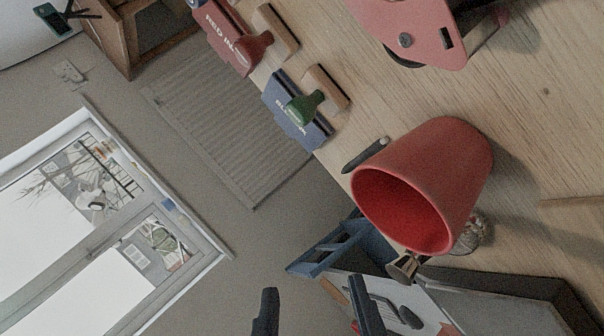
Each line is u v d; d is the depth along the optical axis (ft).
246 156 6.255
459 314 1.609
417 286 3.660
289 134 1.777
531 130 0.922
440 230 1.106
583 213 0.927
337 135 1.587
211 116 6.107
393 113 1.239
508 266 1.385
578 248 1.019
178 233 6.457
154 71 6.073
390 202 1.211
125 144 5.693
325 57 1.287
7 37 4.768
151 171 5.792
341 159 1.711
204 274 6.012
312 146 1.688
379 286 4.328
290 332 6.451
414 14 0.698
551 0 0.694
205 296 5.981
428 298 3.535
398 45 0.774
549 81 0.803
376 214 1.196
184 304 5.848
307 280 6.678
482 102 0.967
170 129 6.067
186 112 5.976
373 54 1.119
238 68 1.672
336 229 6.404
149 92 5.774
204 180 6.180
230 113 6.253
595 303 1.122
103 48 5.467
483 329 1.544
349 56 1.199
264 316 0.777
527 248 1.239
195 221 5.957
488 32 0.755
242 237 6.313
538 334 1.261
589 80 0.743
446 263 1.704
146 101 5.973
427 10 0.674
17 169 5.611
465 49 0.683
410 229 1.173
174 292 6.291
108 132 5.625
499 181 1.119
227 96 6.250
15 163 5.504
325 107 1.381
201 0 1.241
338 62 1.257
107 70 5.795
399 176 0.901
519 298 1.227
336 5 1.087
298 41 1.325
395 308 4.435
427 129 1.035
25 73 5.356
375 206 1.196
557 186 0.981
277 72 1.519
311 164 6.975
